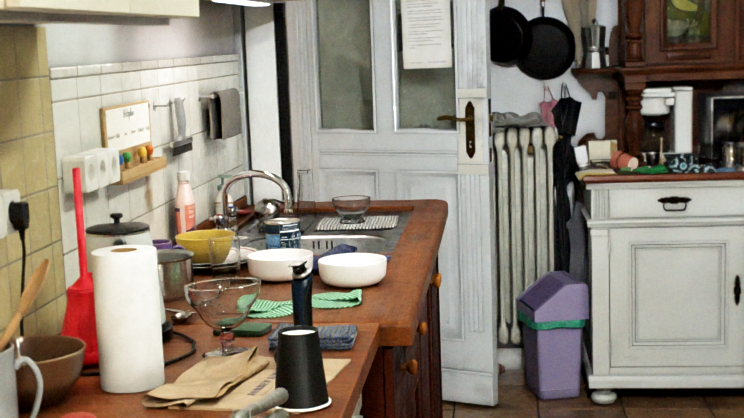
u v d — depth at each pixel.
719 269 4.686
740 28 4.782
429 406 3.523
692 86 5.101
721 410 4.697
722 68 4.799
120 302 1.931
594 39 4.980
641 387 4.761
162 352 1.997
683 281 4.711
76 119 2.521
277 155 4.158
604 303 4.743
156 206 3.091
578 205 5.104
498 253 5.319
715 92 5.053
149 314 1.954
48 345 2.000
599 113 5.186
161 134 3.151
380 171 4.911
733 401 4.804
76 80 2.526
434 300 3.891
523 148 5.065
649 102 4.959
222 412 1.834
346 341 2.175
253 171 3.330
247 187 4.162
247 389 1.936
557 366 4.891
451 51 4.700
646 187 4.653
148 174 2.877
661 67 4.819
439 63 4.732
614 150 5.100
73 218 2.491
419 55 4.769
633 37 4.756
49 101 2.374
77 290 2.107
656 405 4.790
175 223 3.268
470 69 4.649
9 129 2.178
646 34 4.824
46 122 2.356
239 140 4.092
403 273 2.862
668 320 4.740
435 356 3.881
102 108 2.665
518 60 5.102
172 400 1.877
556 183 5.215
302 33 4.991
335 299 2.568
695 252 4.689
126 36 2.901
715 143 4.781
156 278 1.970
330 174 5.043
